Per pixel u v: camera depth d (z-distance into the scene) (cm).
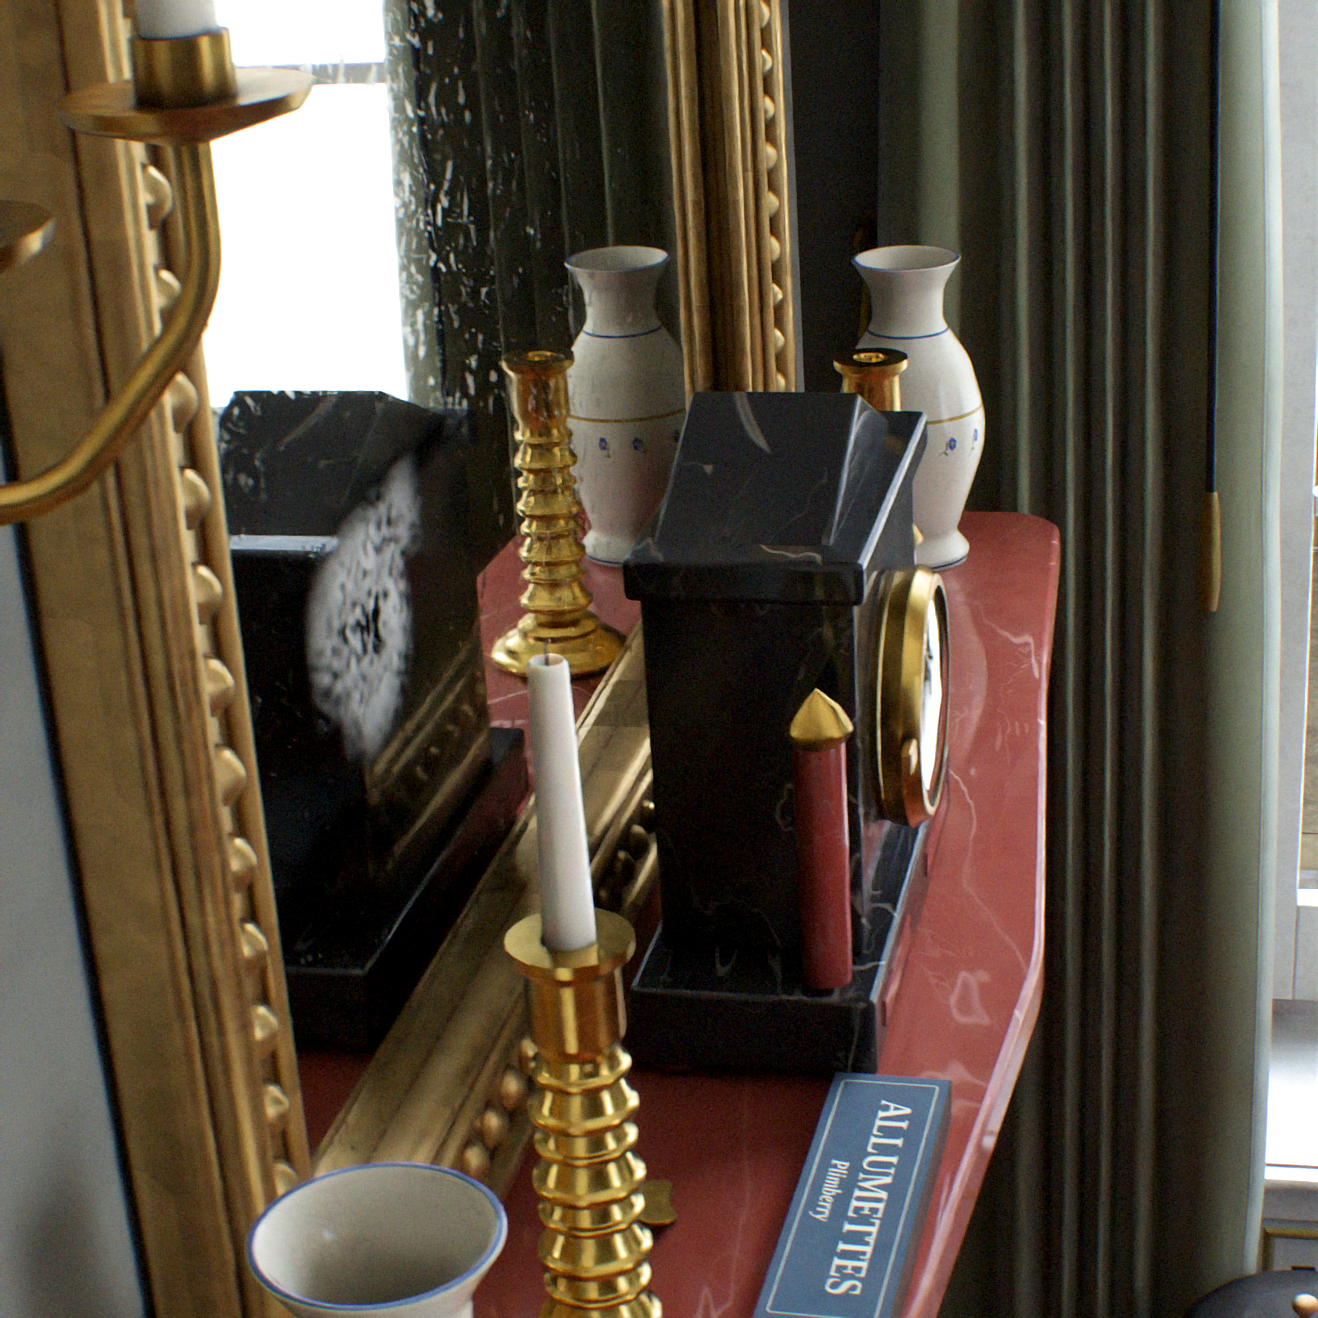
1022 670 193.9
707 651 137.4
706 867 142.4
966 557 216.5
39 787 91.0
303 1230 88.5
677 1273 126.2
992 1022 146.7
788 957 142.8
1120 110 231.1
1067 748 250.0
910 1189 127.5
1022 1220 273.4
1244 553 240.8
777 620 135.8
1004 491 245.8
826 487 137.8
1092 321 238.6
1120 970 265.9
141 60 69.2
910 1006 148.9
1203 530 237.1
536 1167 113.2
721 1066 141.3
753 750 139.0
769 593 133.7
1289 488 281.2
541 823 105.7
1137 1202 269.5
